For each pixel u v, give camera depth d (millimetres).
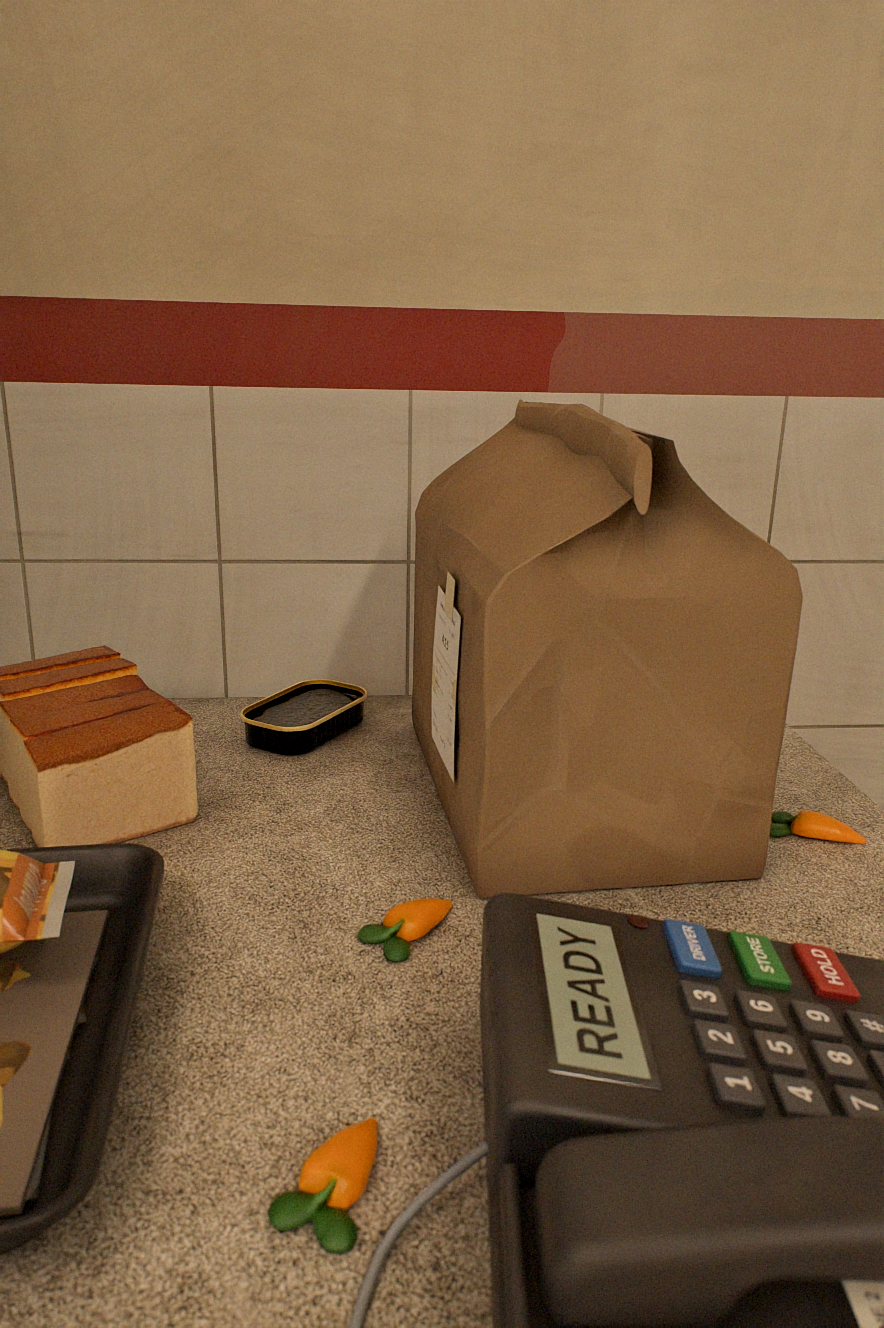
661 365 808
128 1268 340
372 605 846
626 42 734
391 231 757
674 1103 339
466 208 757
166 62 709
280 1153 388
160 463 793
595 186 762
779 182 774
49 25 695
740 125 759
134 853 547
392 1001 476
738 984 414
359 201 748
